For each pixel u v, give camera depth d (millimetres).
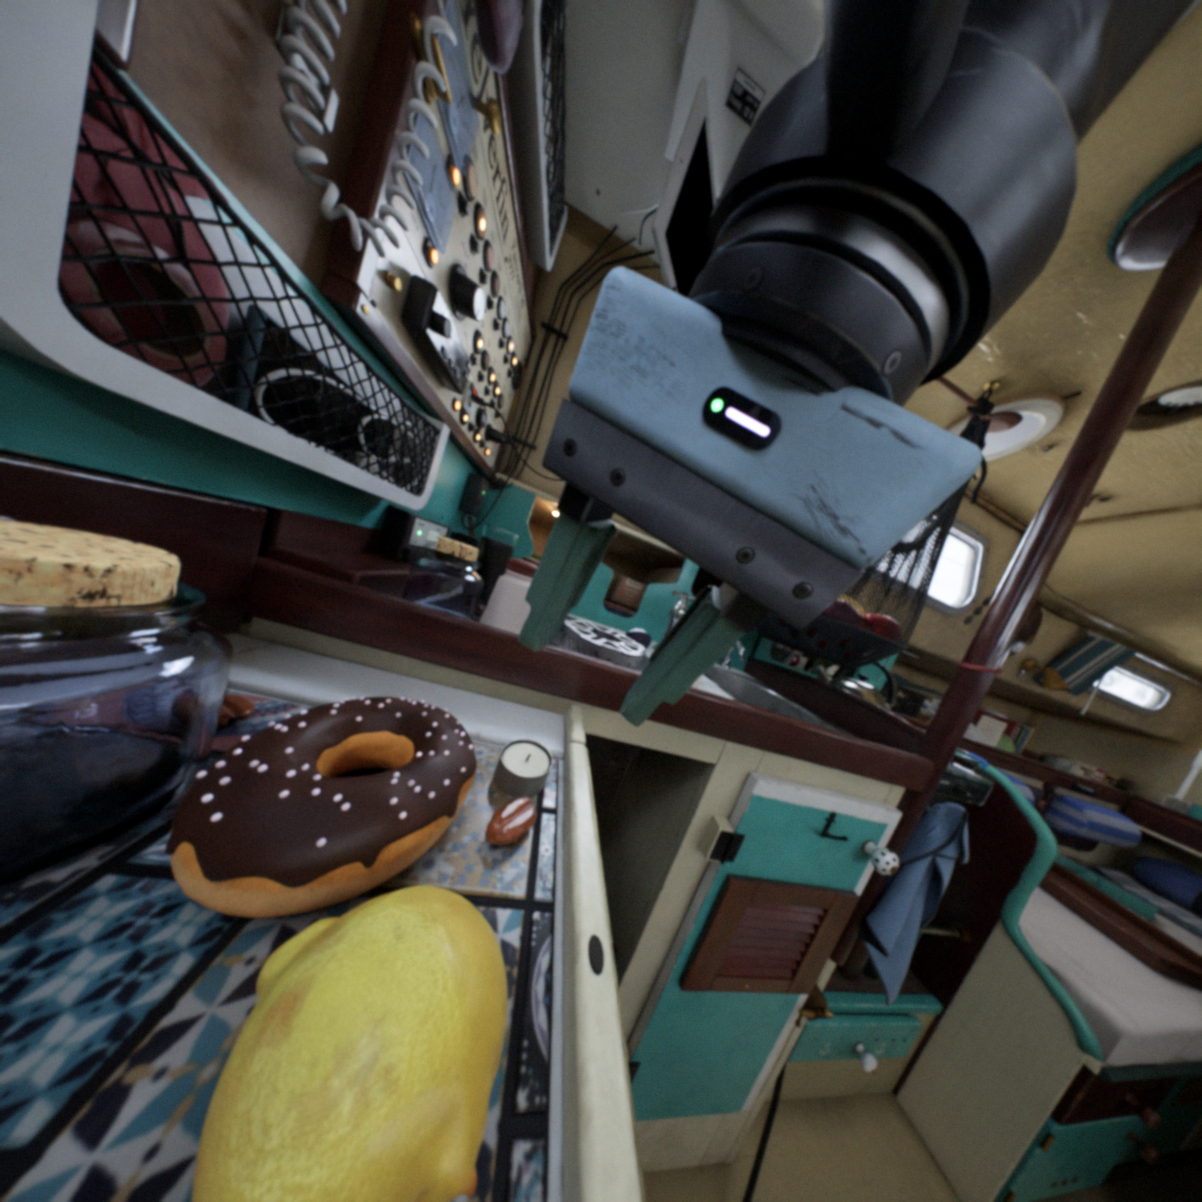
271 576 229
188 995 76
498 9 227
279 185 177
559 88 349
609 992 95
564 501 95
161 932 83
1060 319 503
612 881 514
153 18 123
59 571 79
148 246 113
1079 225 415
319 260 211
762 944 404
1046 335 526
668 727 345
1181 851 1249
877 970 449
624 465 76
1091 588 935
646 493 77
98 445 142
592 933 109
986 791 674
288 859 86
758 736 341
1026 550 401
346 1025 54
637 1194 65
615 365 68
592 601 769
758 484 66
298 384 202
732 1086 455
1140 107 334
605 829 611
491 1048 61
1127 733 1440
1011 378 598
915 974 714
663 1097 430
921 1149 621
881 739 507
